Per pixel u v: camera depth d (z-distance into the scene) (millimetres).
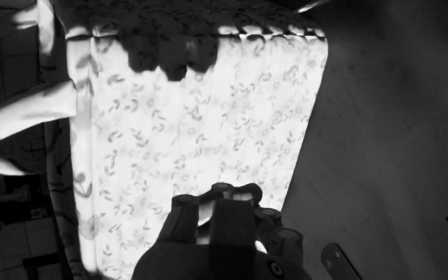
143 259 148
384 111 314
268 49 323
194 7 329
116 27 258
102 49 251
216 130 335
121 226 343
